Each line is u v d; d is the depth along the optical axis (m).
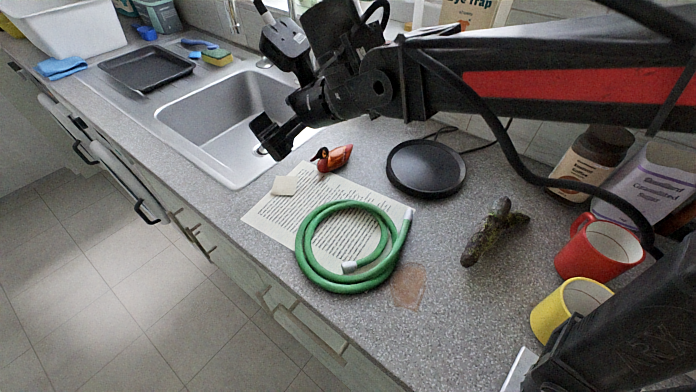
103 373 1.203
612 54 0.124
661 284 0.186
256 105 1.104
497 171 0.676
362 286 0.480
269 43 0.319
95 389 1.166
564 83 0.160
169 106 0.876
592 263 0.441
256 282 0.870
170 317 1.349
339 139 0.758
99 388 1.168
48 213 1.756
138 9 1.207
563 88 0.162
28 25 0.923
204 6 1.157
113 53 1.111
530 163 0.693
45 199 1.830
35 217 1.737
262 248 0.545
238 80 1.018
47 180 1.939
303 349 1.257
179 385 1.173
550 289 0.490
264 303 0.735
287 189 0.634
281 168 0.688
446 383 0.403
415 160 0.679
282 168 0.688
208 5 1.136
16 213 1.758
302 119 0.368
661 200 0.501
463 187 0.644
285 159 0.708
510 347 0.432
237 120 1.082
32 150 1.847
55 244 1.613
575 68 0.152
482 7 0.623
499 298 0.480
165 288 1.441
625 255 0.458
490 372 0.411
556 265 0.508
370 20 0.789
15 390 1.166
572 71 0.155
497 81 0.185
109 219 1.724
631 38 0.133
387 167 0.655
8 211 1.769
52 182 1.927
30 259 1.552
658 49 0.114
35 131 1.712
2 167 1.778
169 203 1.034
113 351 1.257
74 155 1.837
